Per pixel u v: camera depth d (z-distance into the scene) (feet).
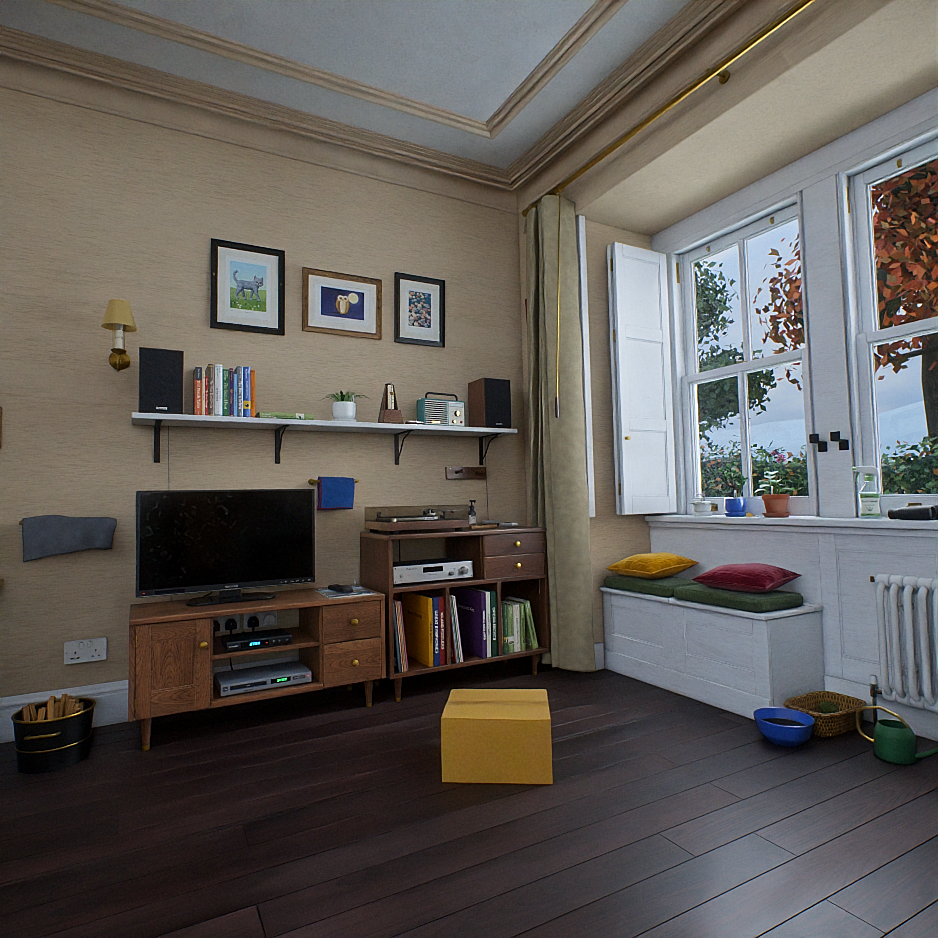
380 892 4.651
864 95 7.714
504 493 11.758
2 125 8.254
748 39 7.698
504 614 9.945
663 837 5.313
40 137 8.456
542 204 10.451
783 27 7.280
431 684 9.860
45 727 6.881
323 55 8.294
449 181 11.510
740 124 8.263
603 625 10.633
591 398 10.817
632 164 9.490
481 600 9.704
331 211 10.425
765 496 9.153
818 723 7.381
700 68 8.342
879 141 8.158
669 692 9.200
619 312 10.652
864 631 7.984
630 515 11.092
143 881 4.852
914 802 5.812
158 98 9.080
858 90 7.615
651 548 11.266
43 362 8.313
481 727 6.428
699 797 5.999
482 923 4.287
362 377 10.511
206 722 8.365
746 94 7.717
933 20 6.503
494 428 10.813
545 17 7.722
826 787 6.144
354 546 10.258
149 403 8.246
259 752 7.317
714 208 10.488
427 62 8.470
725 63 7.556
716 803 5.875
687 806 5.831
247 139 9.805
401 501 10.718
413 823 5.633
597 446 10.816
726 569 8.665
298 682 8.344
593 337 10.927
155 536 8.172
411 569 9.309
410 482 10.823
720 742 7.312
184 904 4.562
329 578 10.021
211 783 6.532
